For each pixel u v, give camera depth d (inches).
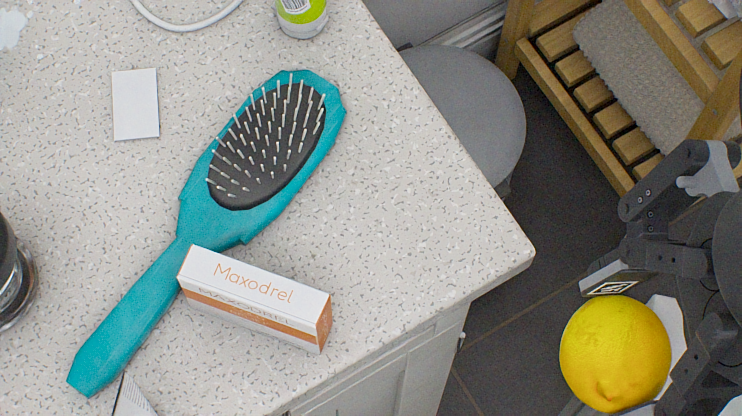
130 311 27.02
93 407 26.89
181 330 27.53
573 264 63.25
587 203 64.51
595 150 60.41
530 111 66.53
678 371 19.51
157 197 28.73
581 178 65.04
